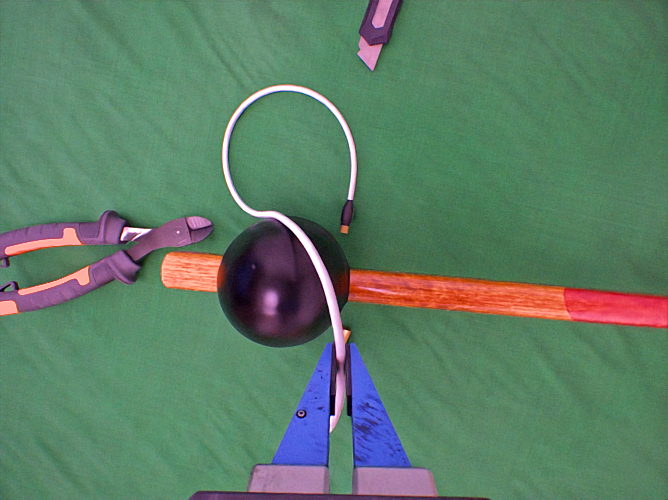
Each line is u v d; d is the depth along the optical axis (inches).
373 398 4.95
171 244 11.11
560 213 11.10
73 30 11.09
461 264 11.35
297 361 11.82
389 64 10.87
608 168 10.93
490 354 11.58
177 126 11.25
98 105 11.28
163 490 12.41
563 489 11.91
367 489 3.60
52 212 11.64
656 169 10.89
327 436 4.34
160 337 11.90
